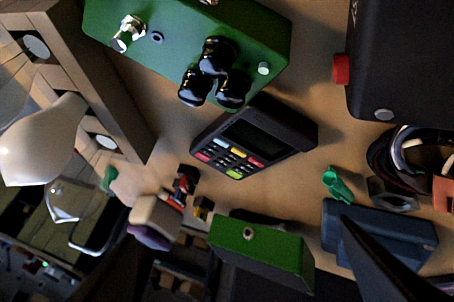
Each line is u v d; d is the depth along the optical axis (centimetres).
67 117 23.2
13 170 19.6
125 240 8.8
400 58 11.2
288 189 29.1
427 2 9.5
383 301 6.3
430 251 23.5
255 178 30.0
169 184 39.9
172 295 314.8
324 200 27.2
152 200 43.4
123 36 14.3
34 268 358.7
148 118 29.5
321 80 18.4
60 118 22.6
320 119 20.8
